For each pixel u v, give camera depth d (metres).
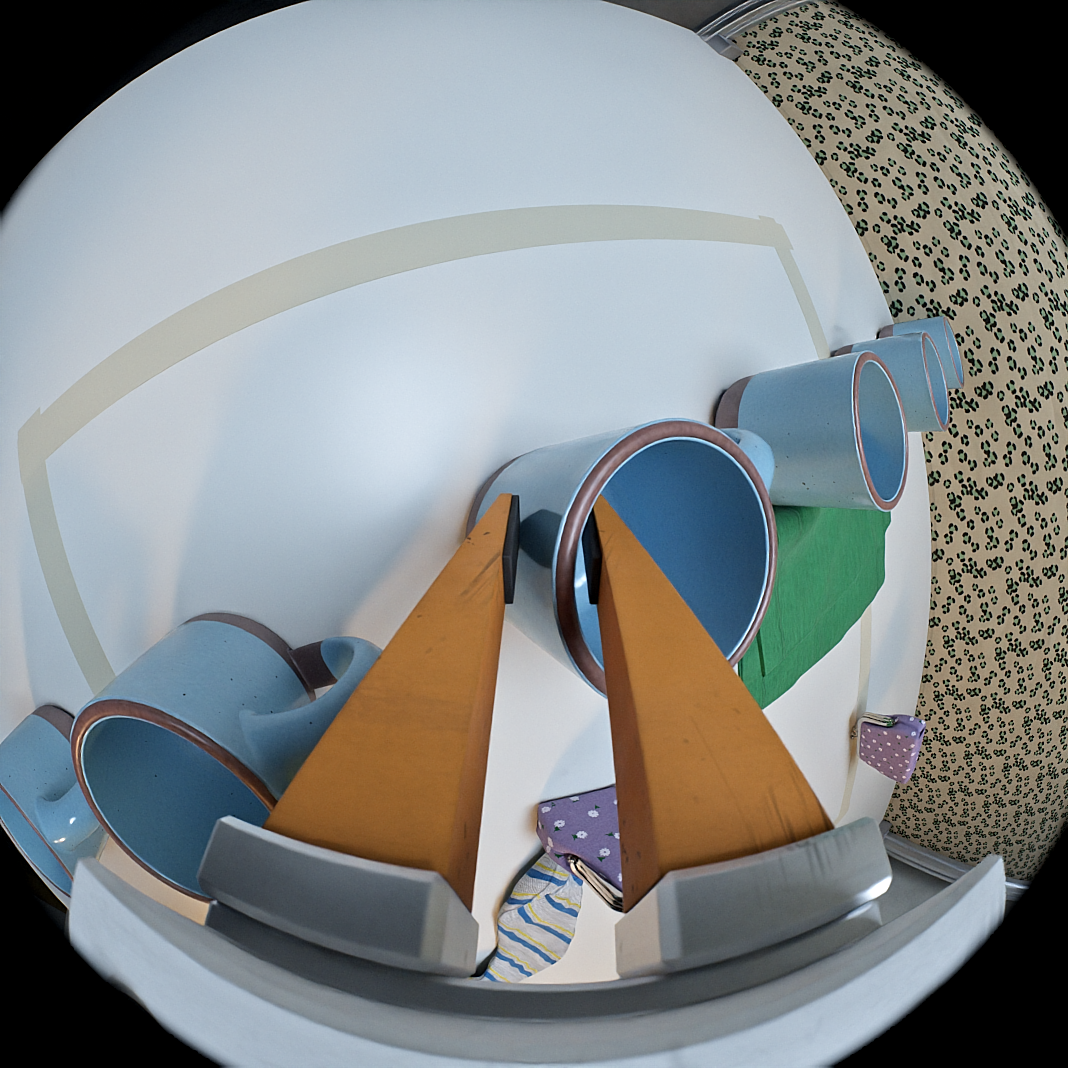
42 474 0.111
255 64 0.104
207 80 0.089
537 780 0.224
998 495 0.300
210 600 0.159
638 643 0.067
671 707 0.054
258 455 0.164
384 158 0.165
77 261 0.096
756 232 0.262
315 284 0.164
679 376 0.237
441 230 0.182
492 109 0.180
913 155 0.169
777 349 0.270
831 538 0.295
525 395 0.205
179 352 0.143
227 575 0.162
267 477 0.166
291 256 0.157
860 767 0.417
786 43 0.163
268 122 0.131
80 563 0.128
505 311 0.198
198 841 0.093
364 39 0.132
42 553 0.114
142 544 0.144
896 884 0.493
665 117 0.227
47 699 0.111
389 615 0.190
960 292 0.245
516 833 0.223
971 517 0.356
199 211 0.131
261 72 0.111
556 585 0.103
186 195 0.124
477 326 0.194
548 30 0.180
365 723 0.052
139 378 0.135
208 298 0.144
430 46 0.153
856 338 0.323
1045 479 0.206
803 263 0.287
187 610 0.155
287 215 0.152
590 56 0.198
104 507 0.134
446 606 0.077
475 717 0.057
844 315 0.314
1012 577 0.292
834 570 0.301
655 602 0.076
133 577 0.142
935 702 0.461
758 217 0.264
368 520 0.184
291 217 0.153
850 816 0.451
